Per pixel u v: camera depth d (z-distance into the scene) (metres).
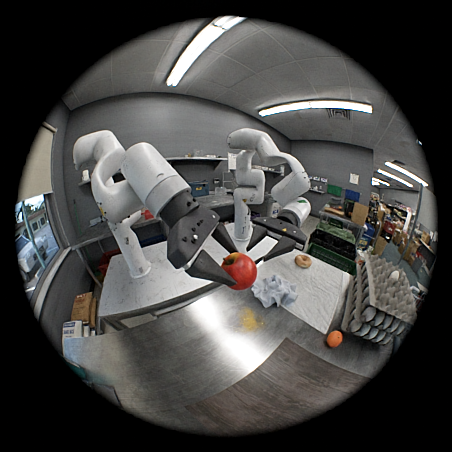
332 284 0.335
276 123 2.328
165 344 0.189
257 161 2.726
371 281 0.144
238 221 0.691
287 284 0.375
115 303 0.271
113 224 0.306
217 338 0.227
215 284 0.464
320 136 2.295
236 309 0.315
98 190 0.122
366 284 0.183
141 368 0.096
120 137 0.920
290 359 0.143
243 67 0.555
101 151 0.141
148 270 0.461
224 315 0.296
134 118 0.905
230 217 2.786
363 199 2.044
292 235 0.233
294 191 0.307
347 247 0.827
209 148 1.880
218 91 1.158
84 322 0.285
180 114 1.297
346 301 0.241
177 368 0.131
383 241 0.941
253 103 1.523
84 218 0.920
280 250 0.217
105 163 0.146
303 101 1.023
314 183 3.386
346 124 1.040
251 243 0.248
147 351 0.152
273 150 0.348
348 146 1.861
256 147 0.395
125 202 0.160
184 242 0.125
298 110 1.404
